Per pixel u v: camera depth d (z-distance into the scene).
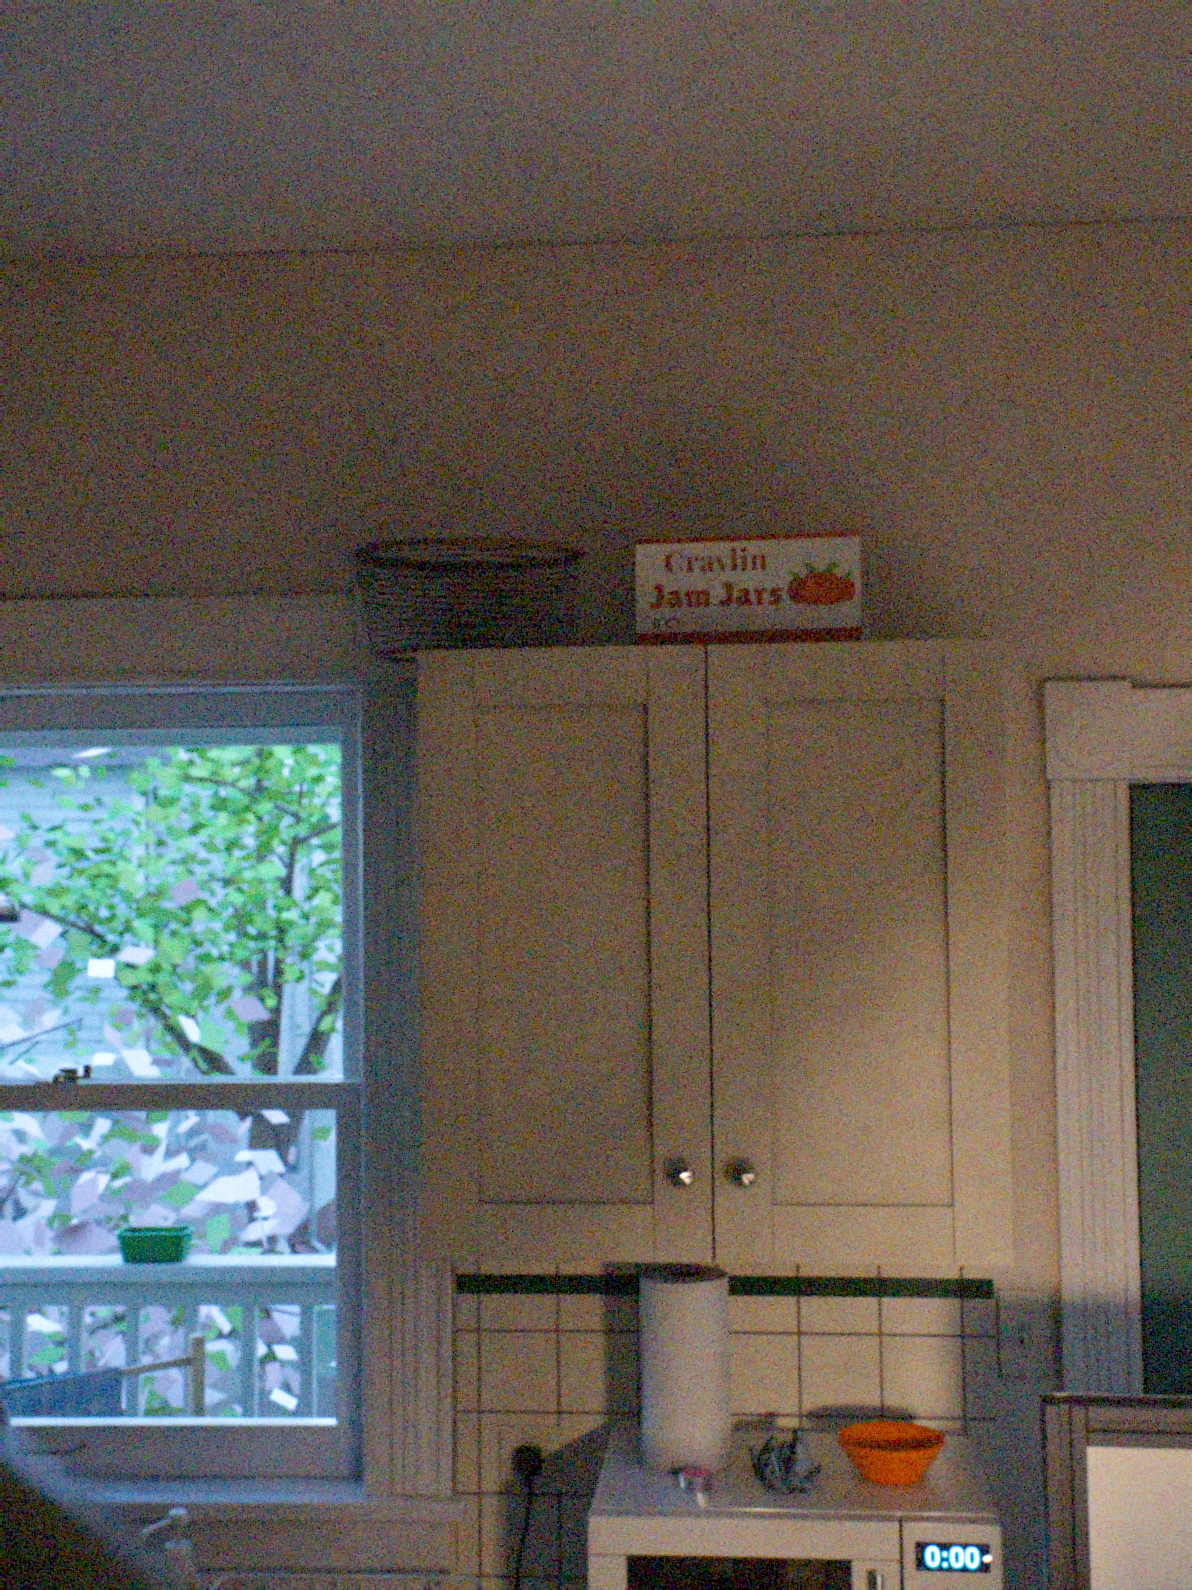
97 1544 0.232
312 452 2.917
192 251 2.924
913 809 2.525
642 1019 2.547
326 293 2.921
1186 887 2.806
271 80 2.280
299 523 2.916
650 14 2.109
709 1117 2.529
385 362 2.911
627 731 2.557
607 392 2.884
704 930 2.535
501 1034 2.561
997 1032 2.502
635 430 2.880
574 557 2.743
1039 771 2.822
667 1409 2.587
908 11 2.112
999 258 2.843
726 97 2.341
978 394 2.841
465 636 2.893
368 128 2.430
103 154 2.520
